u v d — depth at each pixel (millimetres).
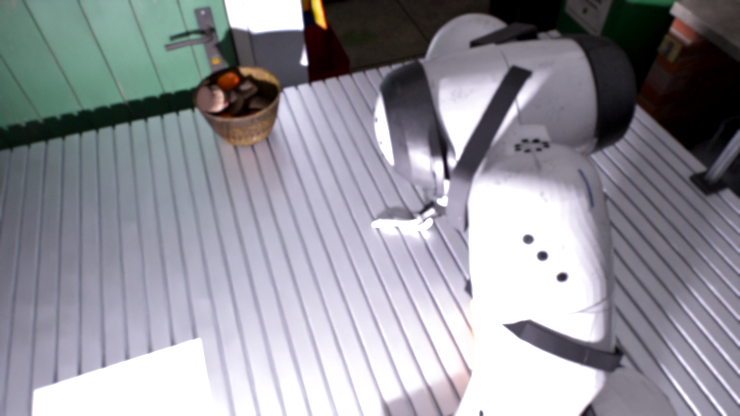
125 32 1309
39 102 1367
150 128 1325
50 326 964
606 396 464
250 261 1060
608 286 370
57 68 1317
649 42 2210
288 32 1468
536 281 356
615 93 394
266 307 991
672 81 1922
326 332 958
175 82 1460
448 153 394
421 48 3070
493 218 362
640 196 1176
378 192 1199
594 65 393
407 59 2996
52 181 1204
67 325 966
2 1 1163
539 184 343
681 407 869
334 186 1195
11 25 1206
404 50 3056
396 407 869
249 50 1459
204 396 880
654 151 1281
